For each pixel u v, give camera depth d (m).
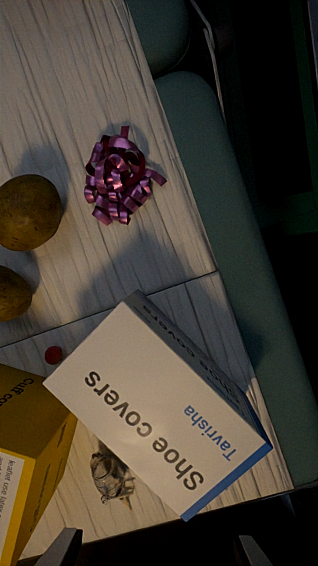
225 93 0.841
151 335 0.227
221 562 0.645
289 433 0.329
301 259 1.076
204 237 0.309
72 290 0.327
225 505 0.345
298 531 1.197
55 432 0.255
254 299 0.315
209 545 0.691
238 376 0.323
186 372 0.228
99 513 0.355
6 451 0.220
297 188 0.752
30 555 0.373
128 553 0.746
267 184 0.757
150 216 0.311
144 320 0.229
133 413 0.235
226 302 0.315
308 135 0.410
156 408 0.233
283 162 0.744
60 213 0.290
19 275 0.308
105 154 0.294
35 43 0.300
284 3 0.703
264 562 0.066
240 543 0.072
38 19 0.297
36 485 0.241
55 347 0.319
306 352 1.113
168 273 0.316
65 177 0.313
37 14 0.297
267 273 0.314
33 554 0.372
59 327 0.333
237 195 0.305
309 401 0.326
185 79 0.297
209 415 0.230
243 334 0.320
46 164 0.313
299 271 1.081
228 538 0.709
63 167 0.312
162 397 0.232
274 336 0.318
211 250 0.310
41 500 0.275
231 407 0.229
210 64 0.304
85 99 0.304
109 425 0.238
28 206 0.252
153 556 0.714
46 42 0.299
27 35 0.300
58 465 0.306
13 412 0.264
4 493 0.224
